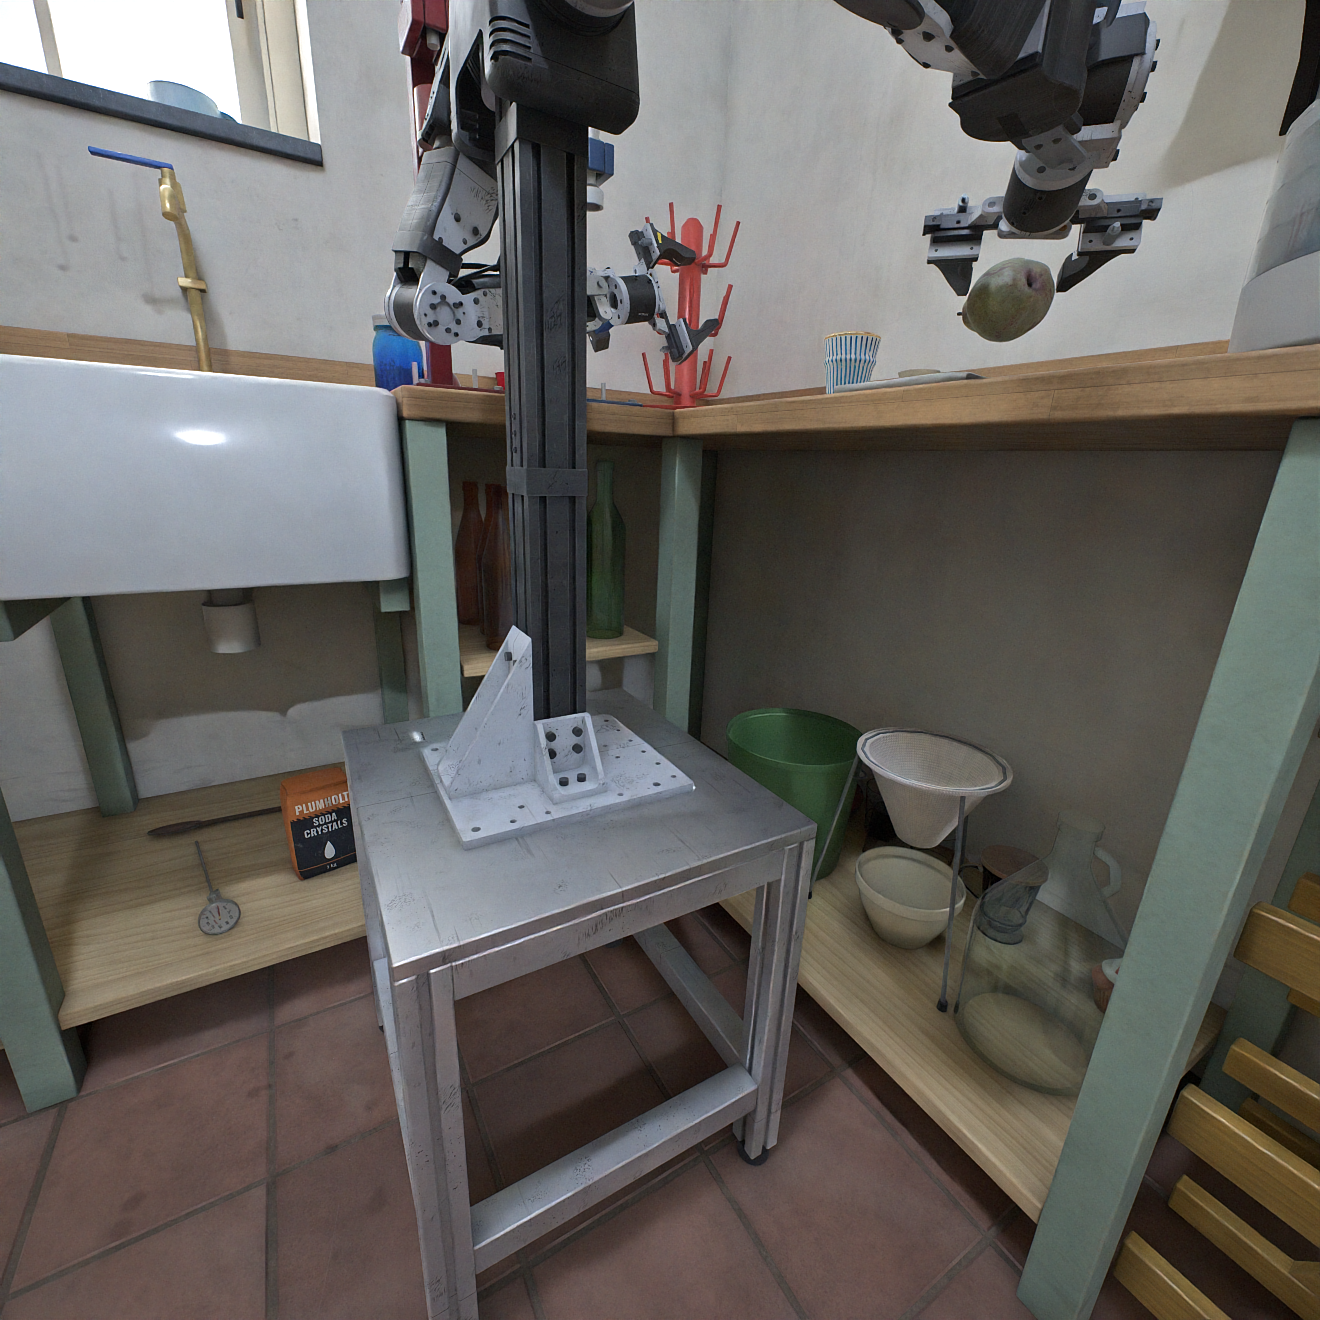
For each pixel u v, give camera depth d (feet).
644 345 5.120
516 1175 2.437
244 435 2.330
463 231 2.096
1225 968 2.820
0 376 1.974
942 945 3.148
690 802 2.175
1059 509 3.185
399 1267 2.148
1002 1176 2.140
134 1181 2.368
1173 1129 1.830
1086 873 3.289
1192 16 2.528
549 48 1.499
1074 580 3.165
